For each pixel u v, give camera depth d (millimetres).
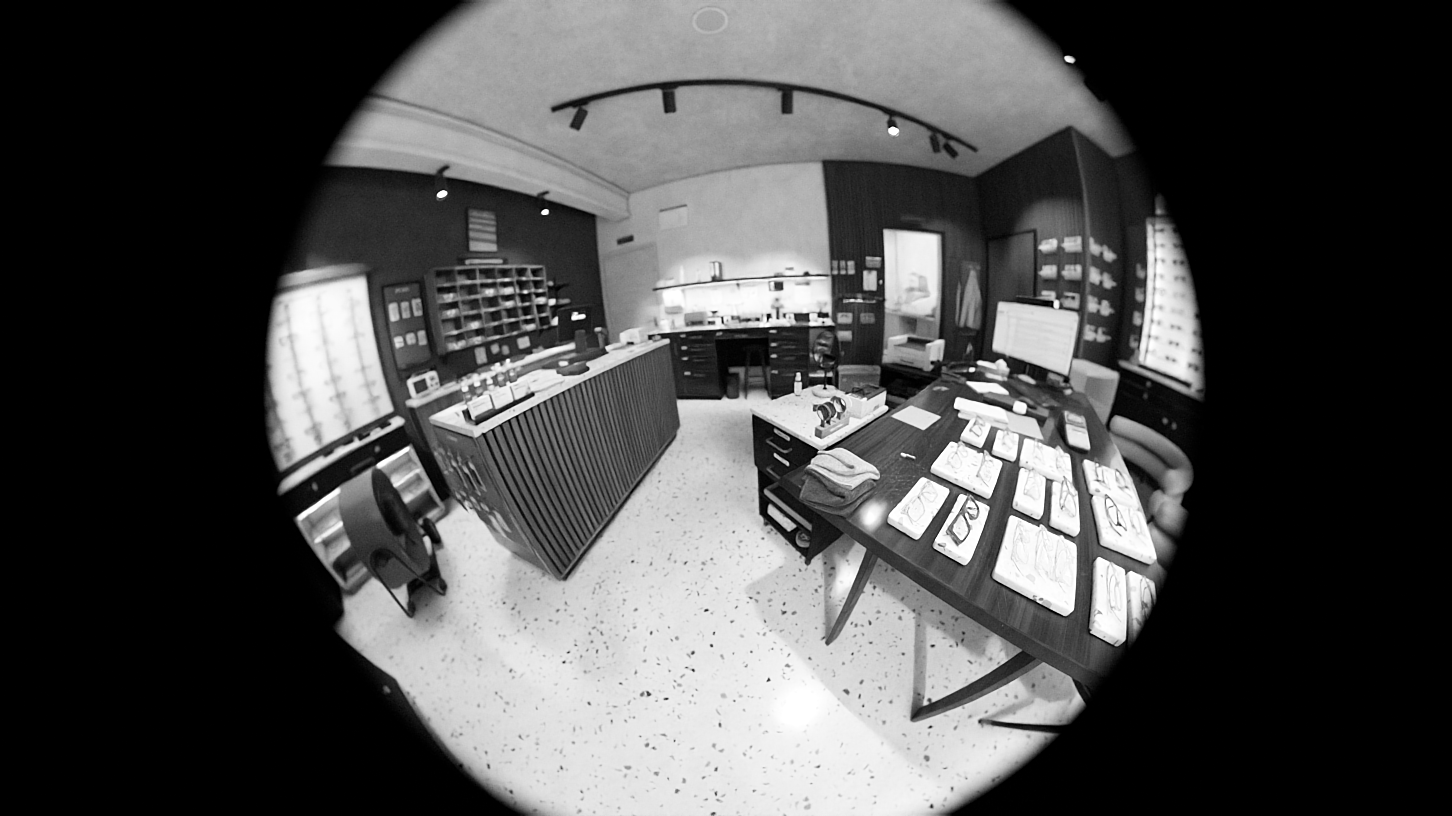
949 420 818
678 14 561
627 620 834
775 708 499
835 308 3076
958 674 418
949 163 1889
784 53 903
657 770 282
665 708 499
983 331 2567
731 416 2806
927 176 2196
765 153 2359
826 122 1688
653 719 455
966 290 2501
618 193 2852
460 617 597
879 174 2359
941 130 1366
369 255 644
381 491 603
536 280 2273
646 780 242
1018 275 1757
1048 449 482
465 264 1523
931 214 2370
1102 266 784
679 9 526
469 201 1383
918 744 251
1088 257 822
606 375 1401
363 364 735
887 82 1006
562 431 1066
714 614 884
